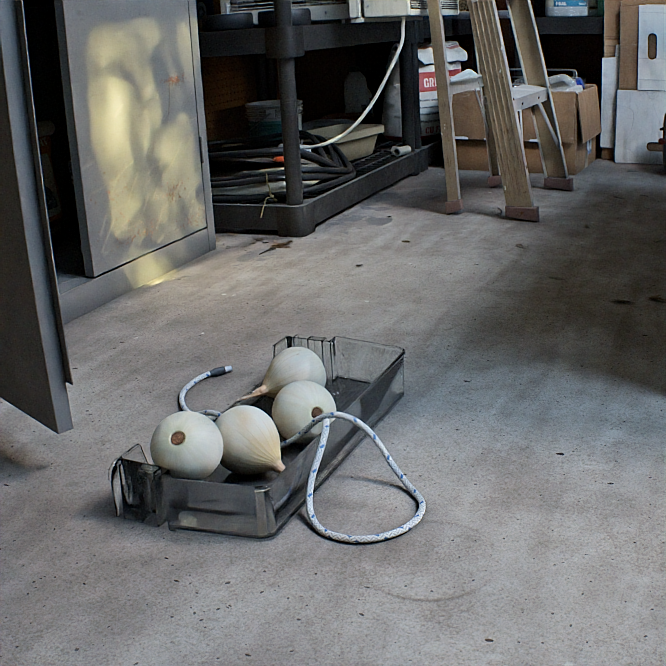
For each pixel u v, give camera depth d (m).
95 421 1.196
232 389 1.280
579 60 3.527
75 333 1.556
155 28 1.776
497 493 0.960
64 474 1.053
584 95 2.775
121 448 1.115
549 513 0.912
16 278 0.989
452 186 2.269
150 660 0.723
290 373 1.161
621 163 2.963
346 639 0.741
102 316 1.641
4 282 1.019
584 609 0.754
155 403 1.246
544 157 2.549
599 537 0.861
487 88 2.139
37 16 2.032
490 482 0.984
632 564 0.812
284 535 0.906
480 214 2.284
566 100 2.702
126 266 1.770
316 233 2.174
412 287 1.705
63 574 0.850
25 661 0.722
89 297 1.670
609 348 1.346
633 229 2.061
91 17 1.586
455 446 1.073
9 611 0.791
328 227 2.229
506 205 2.197
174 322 1.584
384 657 0.715
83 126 1.604
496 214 2.276
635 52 2.905
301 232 2.143
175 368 1.370
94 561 0.871
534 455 1.037
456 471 1.013
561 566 0.820
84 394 1.289
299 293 1.708
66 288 1.628
